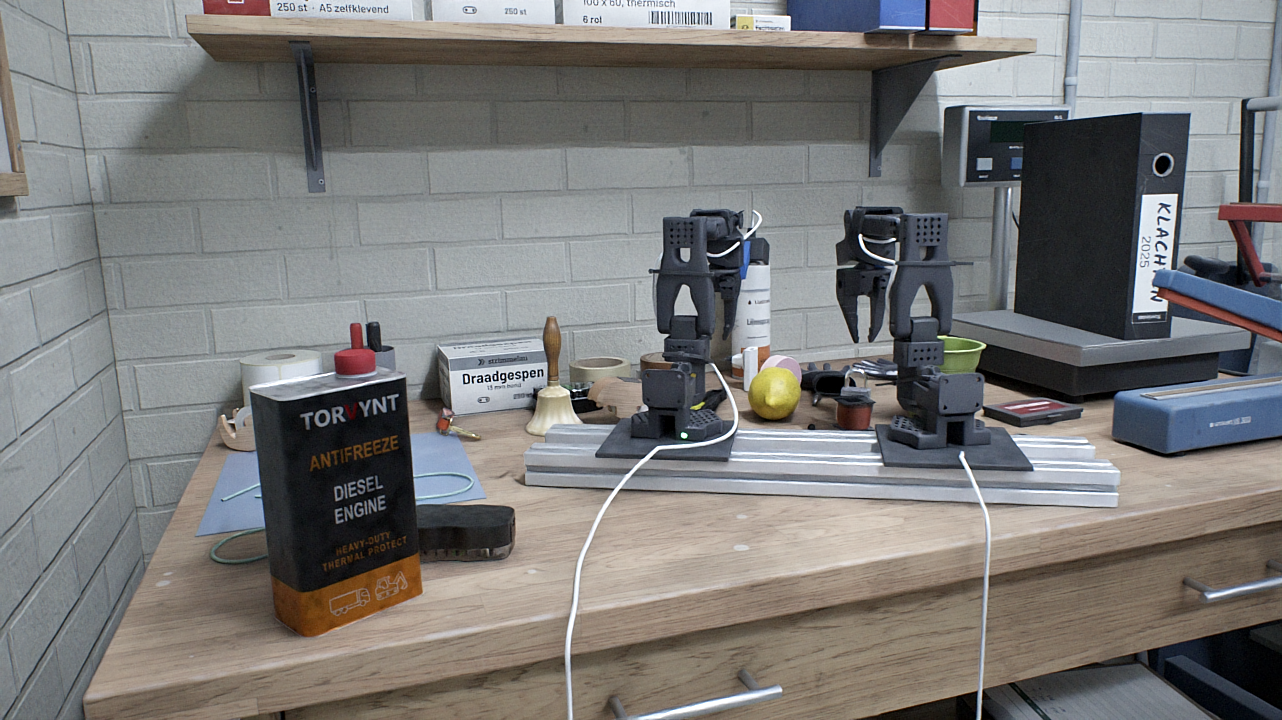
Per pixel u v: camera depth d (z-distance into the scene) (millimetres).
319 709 735
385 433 723
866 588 823
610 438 1052
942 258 1028
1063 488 936
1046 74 1728
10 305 930
